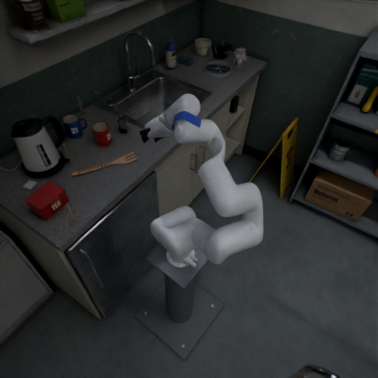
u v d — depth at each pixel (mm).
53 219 1171
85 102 1669
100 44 1578
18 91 1319
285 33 1981
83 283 1423
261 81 2292
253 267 2061
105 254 1404
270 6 1932
